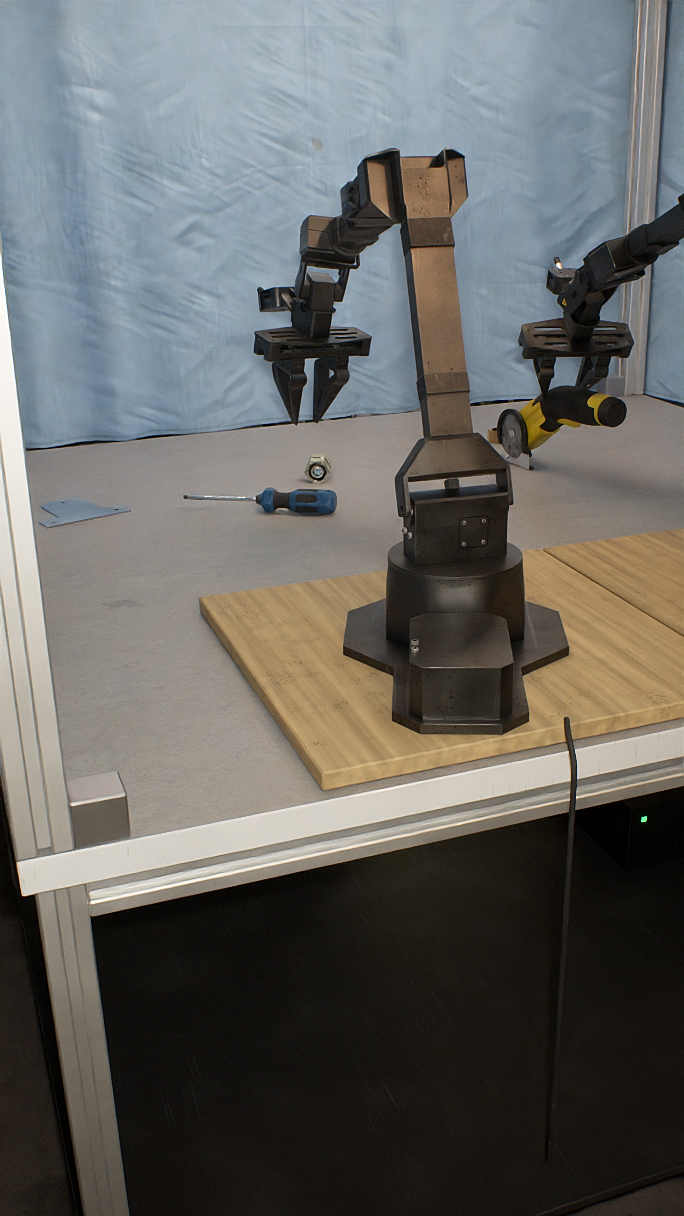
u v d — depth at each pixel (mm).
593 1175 1243
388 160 1061
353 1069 1398
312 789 895
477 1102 1344
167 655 1135
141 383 1956
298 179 1922
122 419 1949
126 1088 1375
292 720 965
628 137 2074
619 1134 1294
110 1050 1435
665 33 2015
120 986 1545
